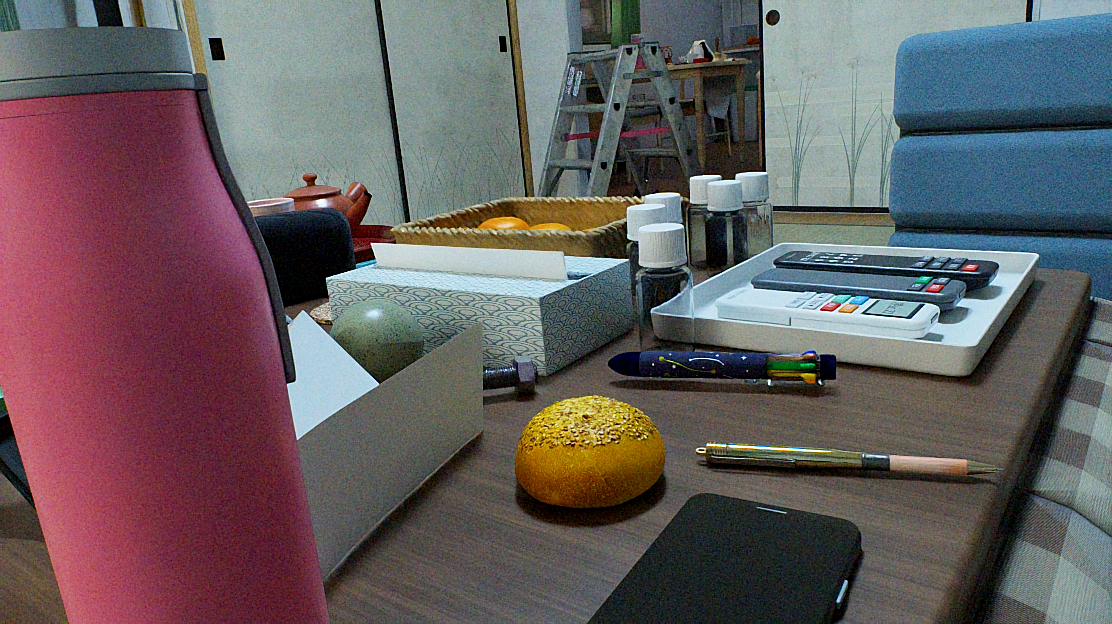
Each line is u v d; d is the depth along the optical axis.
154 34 0.201
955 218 1.391
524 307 0.529
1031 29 1.282
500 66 4.058
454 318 0.570
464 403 0.432
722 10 7.672
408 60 3.578
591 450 0.354
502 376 0.498
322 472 0.316
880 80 3.160
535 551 0.330
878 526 0.326
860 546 0.306
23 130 0.190
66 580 0.217
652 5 6.683
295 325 0.421
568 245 0.688
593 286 0.572
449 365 0.410
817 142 3.373
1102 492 0.403
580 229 0.905
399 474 0.376
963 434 0.399
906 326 0.511
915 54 1.385
